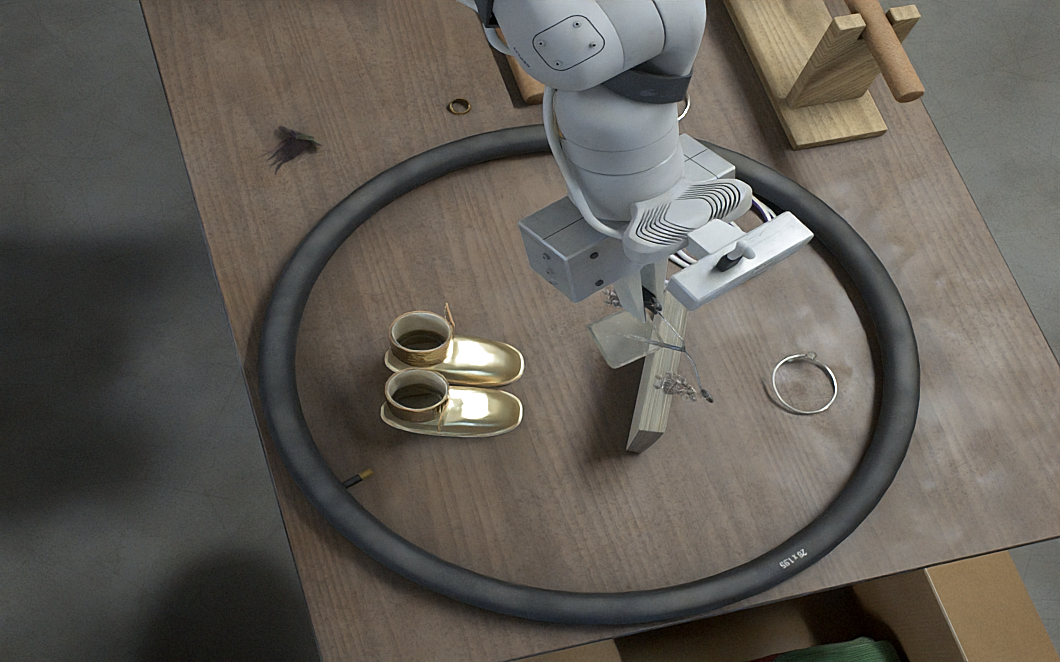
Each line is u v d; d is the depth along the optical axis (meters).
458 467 1.172
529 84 1.300
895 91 1.149
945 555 1.168
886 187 1.311
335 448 1.172
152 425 1.917
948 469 1.199
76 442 1.900
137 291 1.997
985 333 1.255
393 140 1.298
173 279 2.008
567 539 1.153
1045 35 2.284
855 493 1.153
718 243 0.754
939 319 1.258
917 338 1.249
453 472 1.170
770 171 1.274
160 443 1.907
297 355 1.204
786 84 1.333
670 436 1.196
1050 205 2.152
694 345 1.232
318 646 1.107
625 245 0.763
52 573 1.826
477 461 1.176
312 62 1.327
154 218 2.046
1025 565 1.913
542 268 0.854
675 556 1.153
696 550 1.156
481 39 1.350
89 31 2.171
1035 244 2.122
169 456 1.900
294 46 1.334
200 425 1.921
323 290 1.231
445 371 1.169
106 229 2.034
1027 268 2.104
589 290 0.849
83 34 2.168
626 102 0.709
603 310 1.240
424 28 1.351
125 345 1.962
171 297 1.996
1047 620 1.884
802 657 1.689
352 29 1.346
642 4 0.638
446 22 1.356
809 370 1.229
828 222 1.255
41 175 2.063
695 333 1.237
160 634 1.802
